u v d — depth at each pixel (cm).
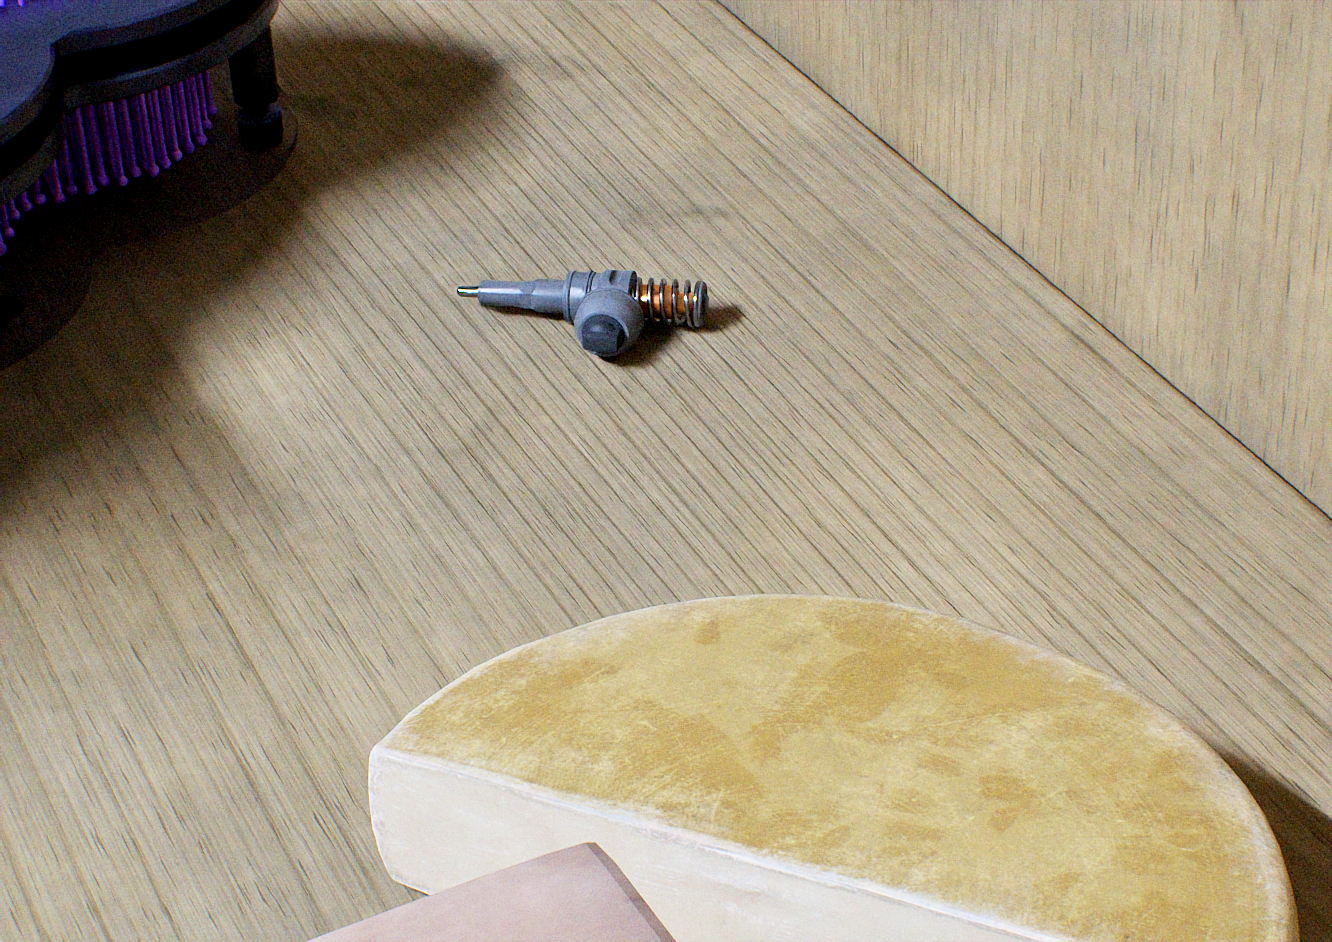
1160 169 54.4
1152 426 54.3
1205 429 54.1
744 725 43.1
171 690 49.0
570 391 56.1
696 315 57.1
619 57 67.8
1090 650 48.9
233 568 51.8
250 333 58.3
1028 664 44.3
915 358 56.6
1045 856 40.3
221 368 57.3
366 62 68.1
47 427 55.8
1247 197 52.0
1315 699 47.6
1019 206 59.9
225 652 49.8
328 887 44.8
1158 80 53.6
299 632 50.2
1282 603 49.7
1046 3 56.5
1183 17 52.2
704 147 64.0
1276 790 45.8
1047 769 42.0
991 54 59.2
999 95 59.3
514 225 61.5
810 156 63.4
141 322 58.9
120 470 54.5
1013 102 58.9
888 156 63.3
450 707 43.8
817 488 53.1
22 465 54.8
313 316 58.8
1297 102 49.7
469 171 63.5
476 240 61.0
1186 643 48.9
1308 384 51.9
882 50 63.6
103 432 55.6
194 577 51.6
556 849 42.3
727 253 60.2
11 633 50.5
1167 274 55.3
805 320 57.9
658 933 21.3
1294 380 52.3
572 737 43.0
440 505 53.1
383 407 55.9
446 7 70.3
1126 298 56.9
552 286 57.7
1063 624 49.5
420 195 62.7
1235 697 47.7
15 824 46.4
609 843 41.8
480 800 42.6
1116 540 51.4
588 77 67.0
